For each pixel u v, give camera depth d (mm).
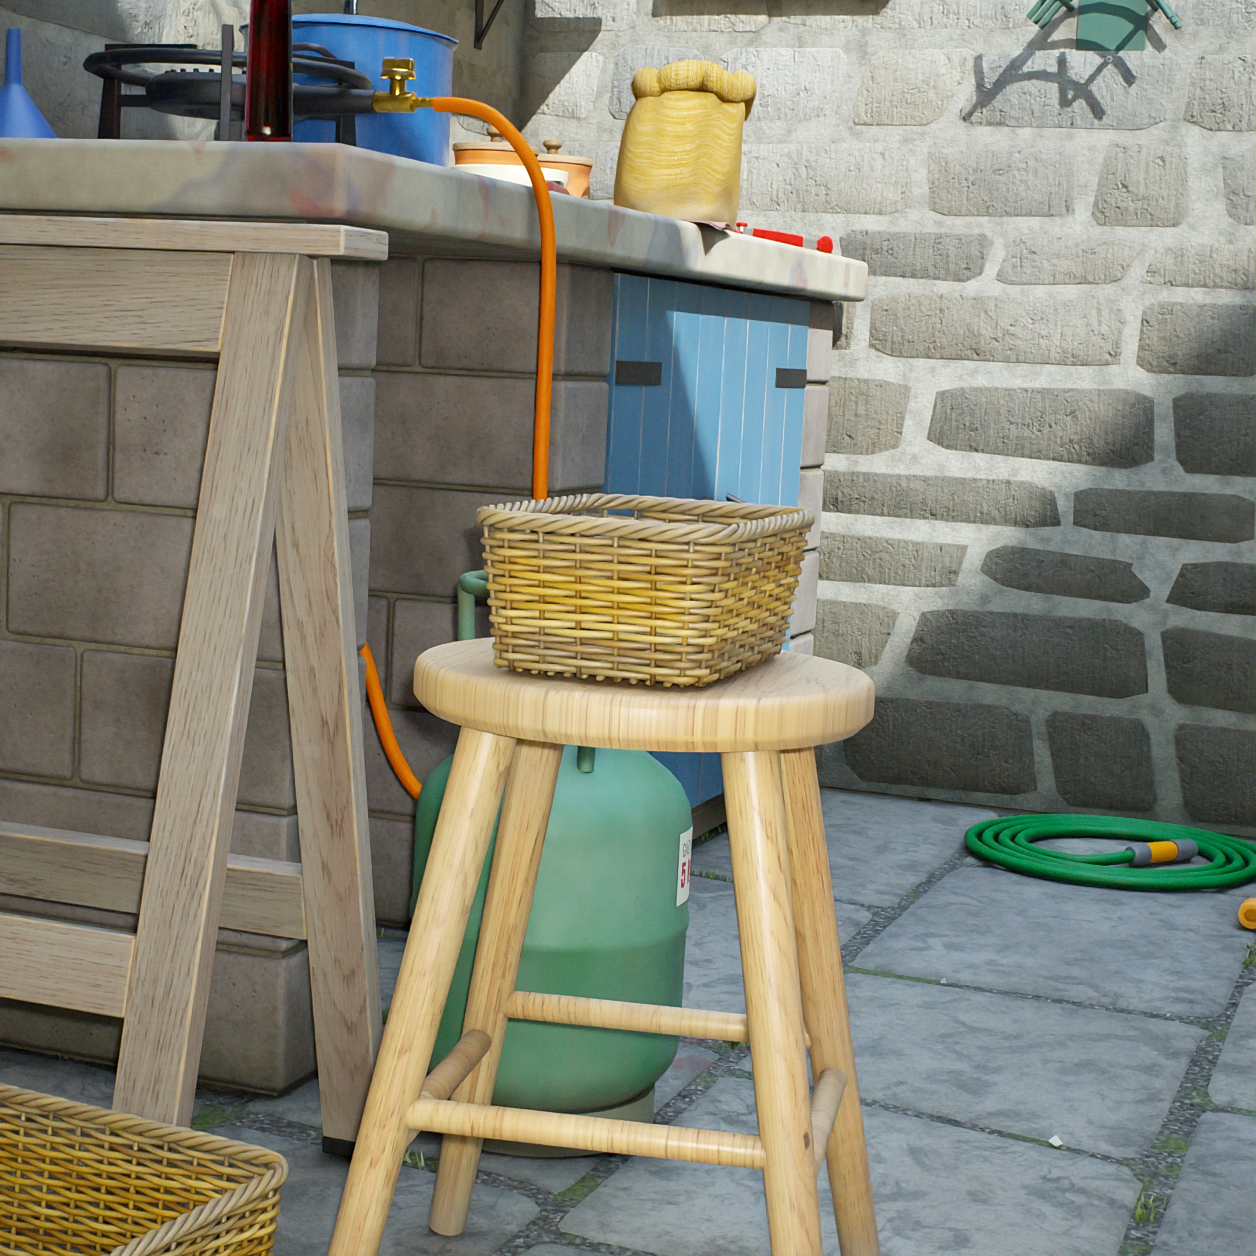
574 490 2424
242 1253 1288
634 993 1792
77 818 1950
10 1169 1431
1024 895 2804
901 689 3399
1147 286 3215
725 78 3040
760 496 3033
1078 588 3289
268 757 1878
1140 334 3224
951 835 3153
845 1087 1544
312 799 1686
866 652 3411
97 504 1922
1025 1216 1731
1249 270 3161
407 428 2423
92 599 1928
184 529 1889
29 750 1963
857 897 2758
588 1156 1814
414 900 1845
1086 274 3241
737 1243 1652
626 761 1813
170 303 1552
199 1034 1492
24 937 1529
